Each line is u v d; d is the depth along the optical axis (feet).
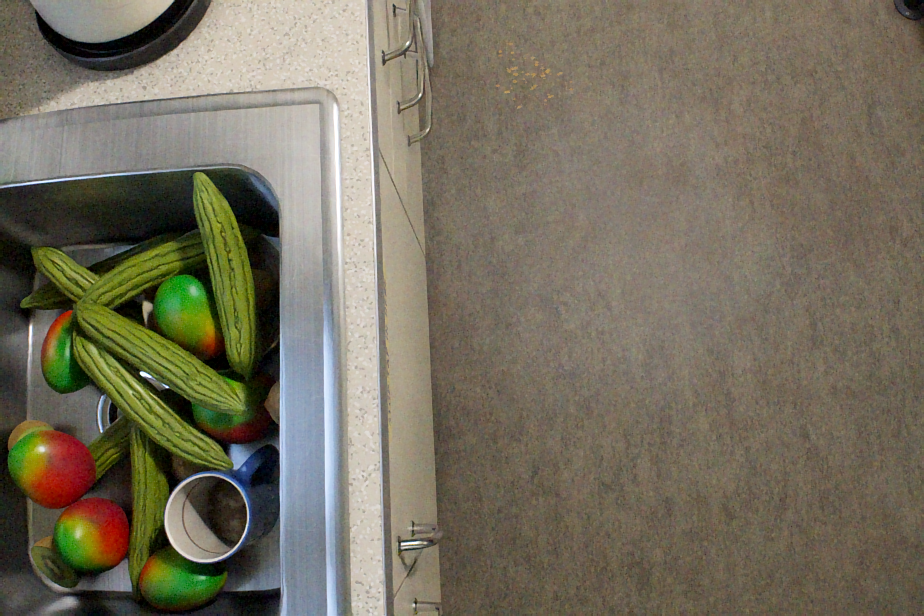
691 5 5.293
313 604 1.766
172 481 2.364
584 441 4.721
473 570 4.598
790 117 5.091
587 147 5.115
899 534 4.511
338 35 2.070
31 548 2.196
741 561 4.536
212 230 2.040
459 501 4.683
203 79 2.063
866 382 4.713
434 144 5.171
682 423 4.717
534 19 5.325
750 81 5.157
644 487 4.650
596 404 4.764
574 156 5.106
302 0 2.098
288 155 1.997
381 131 2.816
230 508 2.317
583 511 4.638
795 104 5.109
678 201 5.008
